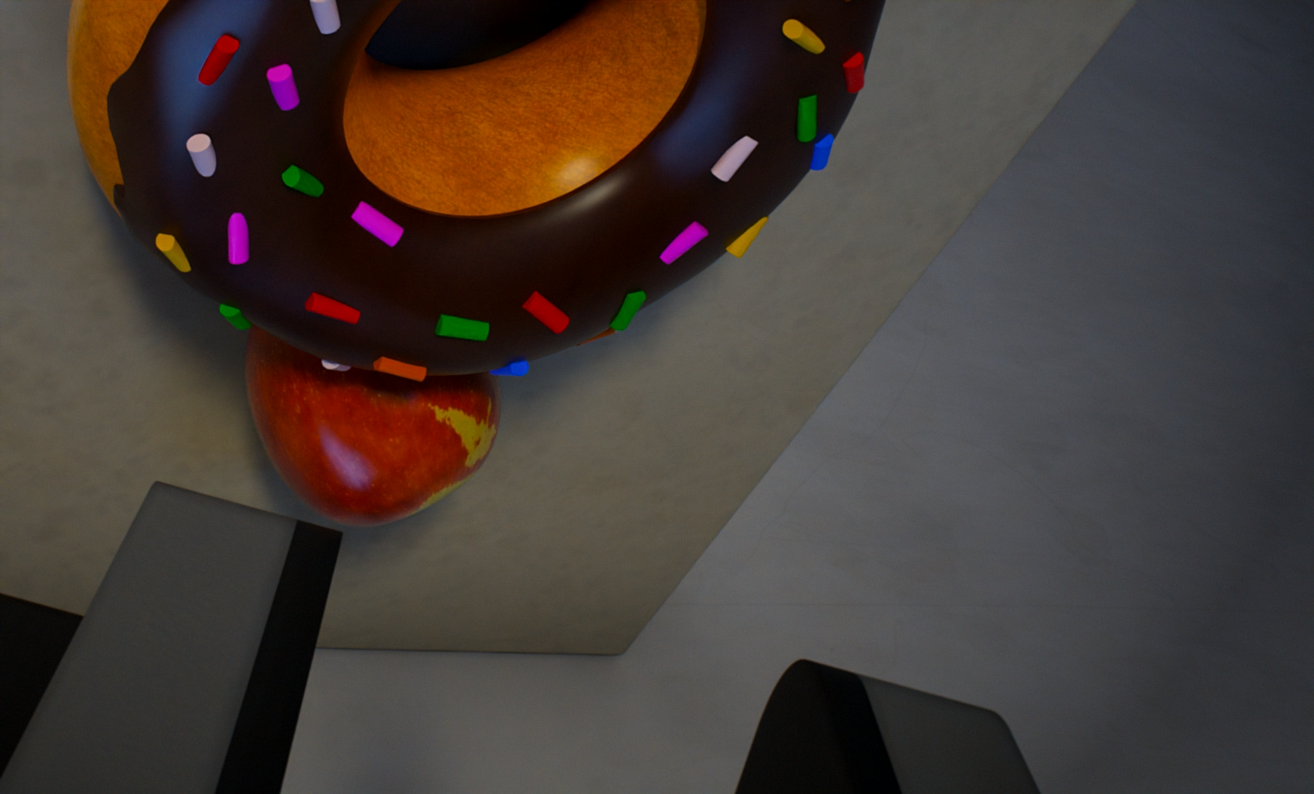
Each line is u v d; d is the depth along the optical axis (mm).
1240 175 667
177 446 281
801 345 303
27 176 236
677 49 209
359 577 318
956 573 425
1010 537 444
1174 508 483
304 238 202
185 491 60
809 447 438
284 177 196
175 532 57
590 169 216
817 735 58
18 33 220
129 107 191
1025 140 281
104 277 252
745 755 355
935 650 401
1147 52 721
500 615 338
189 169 192
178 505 59
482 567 325
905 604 409
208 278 206
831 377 312
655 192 214
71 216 243
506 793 326
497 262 211
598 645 354
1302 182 686
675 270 221
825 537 415
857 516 426
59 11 220
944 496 445
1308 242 647
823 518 420
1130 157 639
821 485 429
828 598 400
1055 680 410
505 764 330
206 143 188
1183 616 448
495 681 344
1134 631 435
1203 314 572
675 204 215
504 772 329
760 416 315
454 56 240
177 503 59
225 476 289
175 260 202
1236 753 417
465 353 214
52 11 219
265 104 188
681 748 350
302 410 235
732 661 373
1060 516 459
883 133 272
